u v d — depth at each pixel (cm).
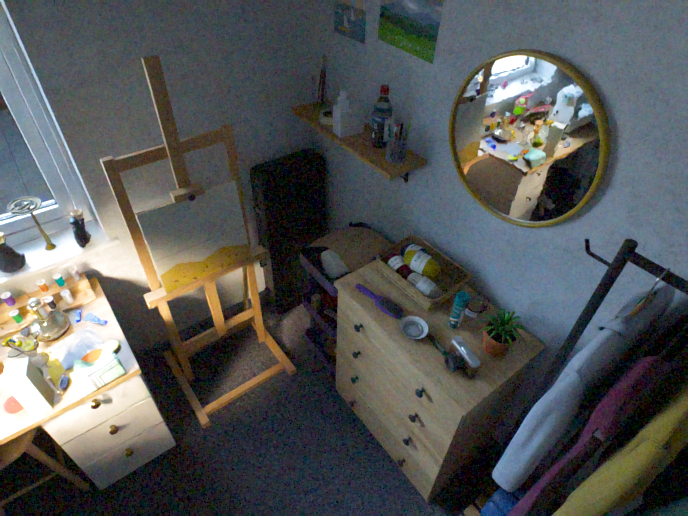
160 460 215.5
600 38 109.8
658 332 127.9
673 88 101.9
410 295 176.7
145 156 157.2
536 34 122.1
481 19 133.5
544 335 163.4
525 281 160.5
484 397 146.4
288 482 209.7
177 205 171.4
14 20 137.9
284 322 279.8
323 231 263.6
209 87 187.9
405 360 162.7
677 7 95.6
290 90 213.2
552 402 103.2
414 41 157.4
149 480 208.2
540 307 159.7
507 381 160.5
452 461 182.8
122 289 217.3
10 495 201.5
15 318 177.1
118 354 172.5
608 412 94.0
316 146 241.9
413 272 187.7
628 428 130.9
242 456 217.8
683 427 84.0
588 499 103.4
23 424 150.8
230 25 179.0
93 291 195.9
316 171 232.7
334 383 249.1
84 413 167.5
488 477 181.2
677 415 85.7
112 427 180.0
